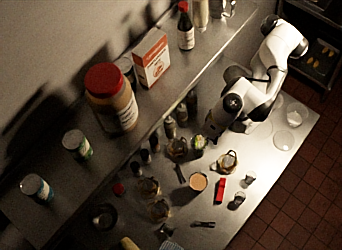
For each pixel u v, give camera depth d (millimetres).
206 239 1743
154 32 1204
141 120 1301
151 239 1807
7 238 1572
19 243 1679
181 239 1772
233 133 1921
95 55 1280
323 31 2770
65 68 1206
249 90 1205
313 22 2828
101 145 1299
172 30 1429
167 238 1790
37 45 1050
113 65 1111
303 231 2448
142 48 1187
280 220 2523
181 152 1921
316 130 2708
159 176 1926
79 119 1362
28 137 1278
